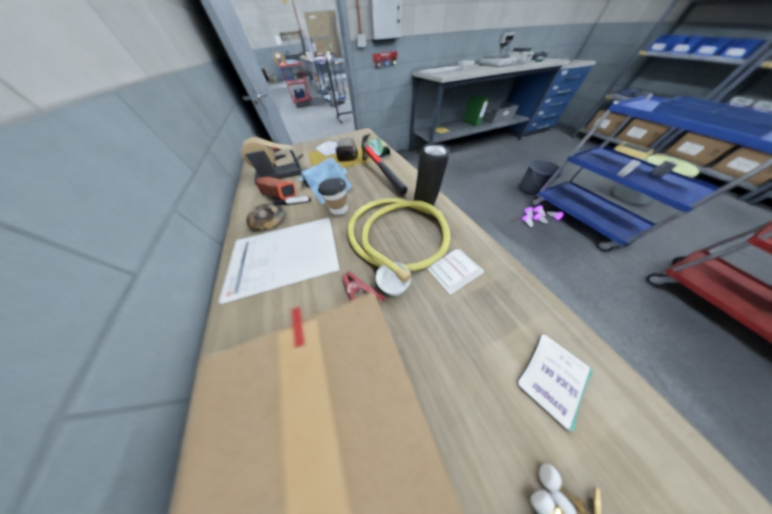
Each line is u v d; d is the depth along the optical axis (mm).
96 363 210
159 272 321
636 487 200
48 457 158
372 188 635
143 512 201
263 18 7449
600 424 237
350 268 428
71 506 159
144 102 416
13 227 184
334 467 137
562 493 204
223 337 346
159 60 519
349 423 153
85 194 255
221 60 1109
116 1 426
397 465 136
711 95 1569
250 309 379
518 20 1945
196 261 410
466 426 247
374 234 493
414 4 1571
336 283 405
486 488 211
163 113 465
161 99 475
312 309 370
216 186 591
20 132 209
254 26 7521
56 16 285
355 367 179
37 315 181
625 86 2224
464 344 311
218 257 485
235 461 143
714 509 183
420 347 313
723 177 1655
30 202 201
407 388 166
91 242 244
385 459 139
